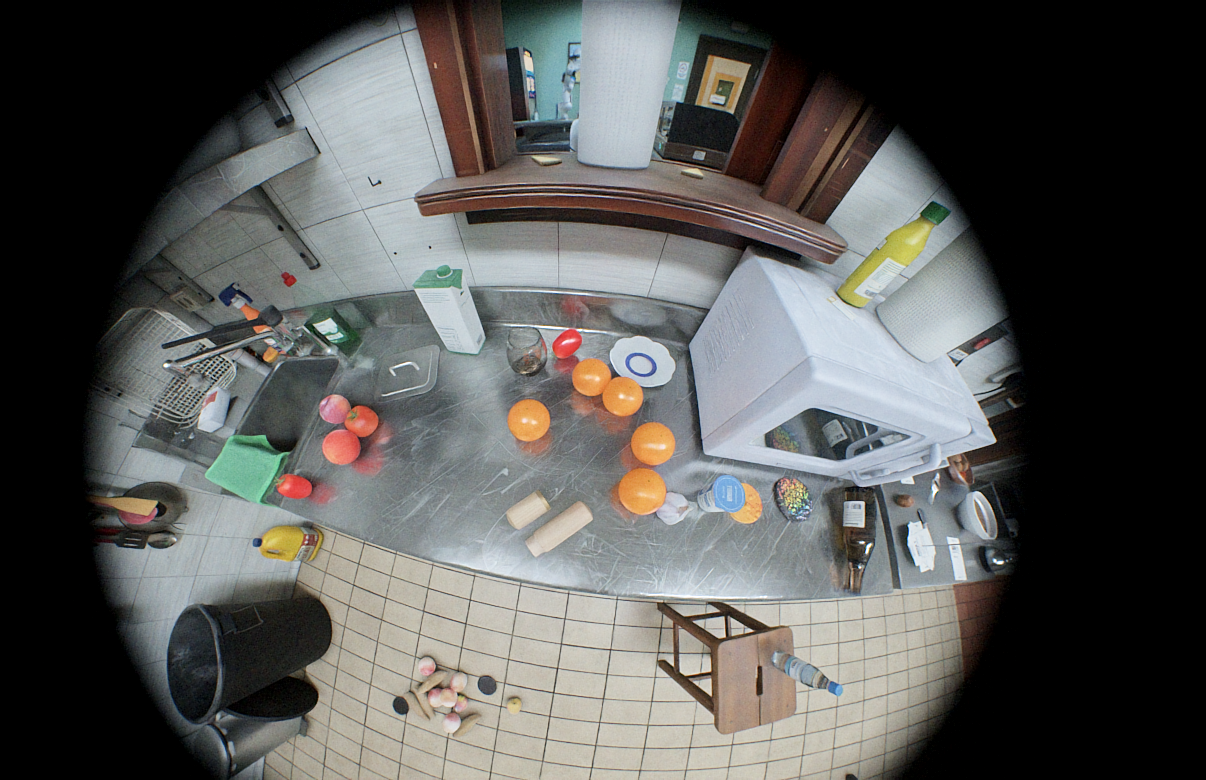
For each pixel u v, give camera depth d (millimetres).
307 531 1083
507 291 480
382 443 460
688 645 951
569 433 456
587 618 1029
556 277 450
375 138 213
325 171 242
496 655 968
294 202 278
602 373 424
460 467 436
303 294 497
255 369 607
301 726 724
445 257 421
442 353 548
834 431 262
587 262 408
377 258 416
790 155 179
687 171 260
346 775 673
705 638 659
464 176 267
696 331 493
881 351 196
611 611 1037
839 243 196
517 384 502
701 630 707
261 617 669
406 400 499
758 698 489
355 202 300
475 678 923
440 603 1060
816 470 374
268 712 566
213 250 325
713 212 223
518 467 433
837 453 313
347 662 919
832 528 361
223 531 716
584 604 1054
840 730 664
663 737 785
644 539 380
